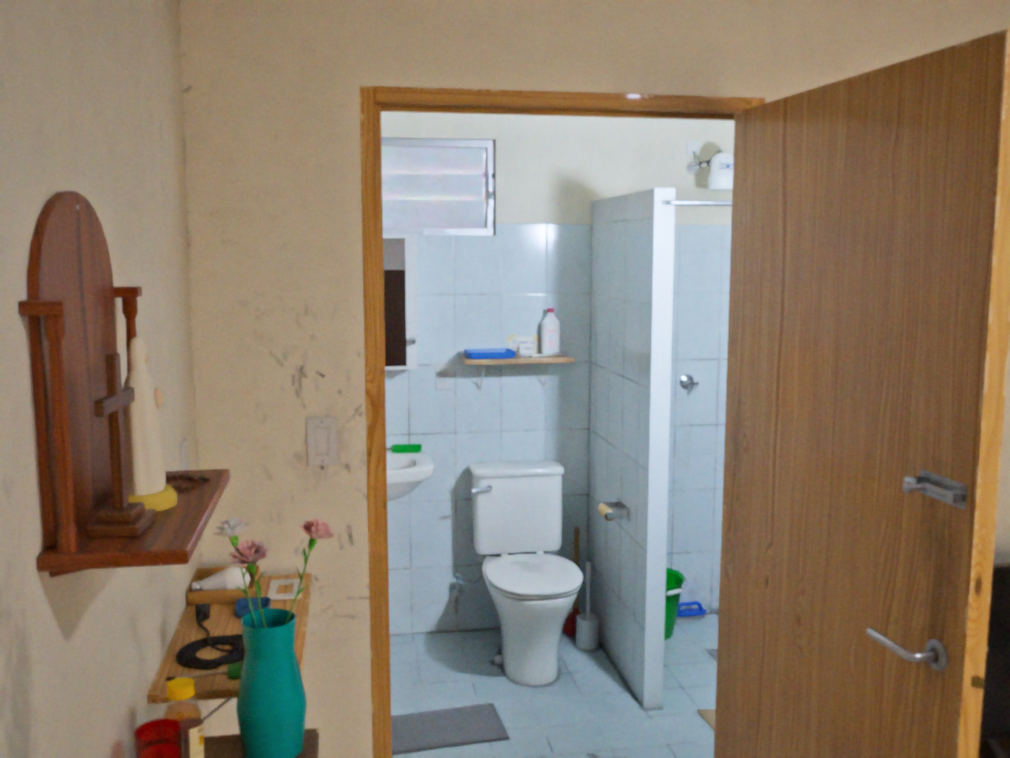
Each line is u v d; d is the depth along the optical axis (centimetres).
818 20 223.5
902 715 165.5
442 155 396.7
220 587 195.2
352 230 211.6
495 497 394.4
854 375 177.2
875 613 172.7
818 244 188.0
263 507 216.4
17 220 98.0
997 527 250.1
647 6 216.2
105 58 136.3
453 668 381.4
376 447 219.0
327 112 207.3
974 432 146.0
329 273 212.0
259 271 209.3
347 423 217.1
